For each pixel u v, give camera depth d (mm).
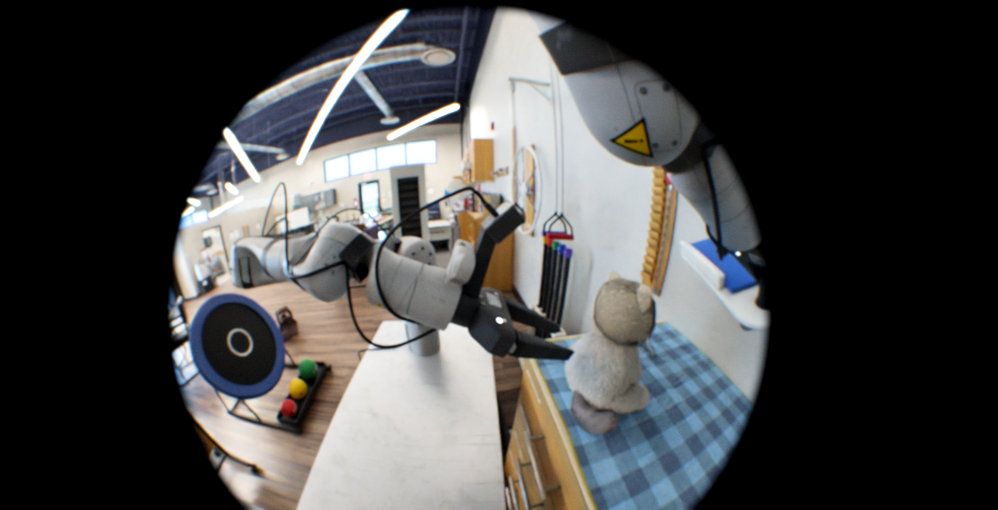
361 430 429
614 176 768
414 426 453
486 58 2301
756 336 245
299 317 2420
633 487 209
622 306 288
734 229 89
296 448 953
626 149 82
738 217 79
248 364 1079
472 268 233
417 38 1851
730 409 247
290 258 241
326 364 1587
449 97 6516
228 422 931
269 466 780
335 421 441
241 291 3590
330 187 7704
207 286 3814
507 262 2690
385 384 564
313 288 226
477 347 703
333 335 2078
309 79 1934
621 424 319
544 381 443
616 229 848
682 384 359
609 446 286
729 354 332
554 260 1237
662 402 335
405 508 283
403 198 1055
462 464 372
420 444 412
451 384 569
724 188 71
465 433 439
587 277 1162
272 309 2656
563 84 866
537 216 1599
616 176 755
